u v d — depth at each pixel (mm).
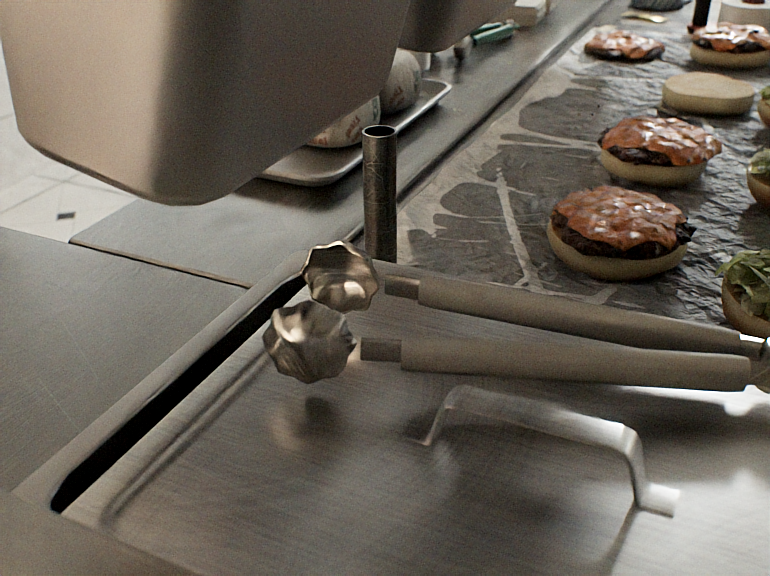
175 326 632
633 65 1220
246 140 350
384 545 316
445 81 1169
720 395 389
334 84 409
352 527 324
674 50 1286
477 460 355
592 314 401
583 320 403
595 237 659
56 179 3084
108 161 341
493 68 1221
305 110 391
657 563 305
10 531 249
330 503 336
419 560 309
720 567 302
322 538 320
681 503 330
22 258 731
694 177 830
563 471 348
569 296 655
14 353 604
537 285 669
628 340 400
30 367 589
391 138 587
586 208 697
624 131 845
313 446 366
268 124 362
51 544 244
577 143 943
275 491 343
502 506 332
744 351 386
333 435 372
